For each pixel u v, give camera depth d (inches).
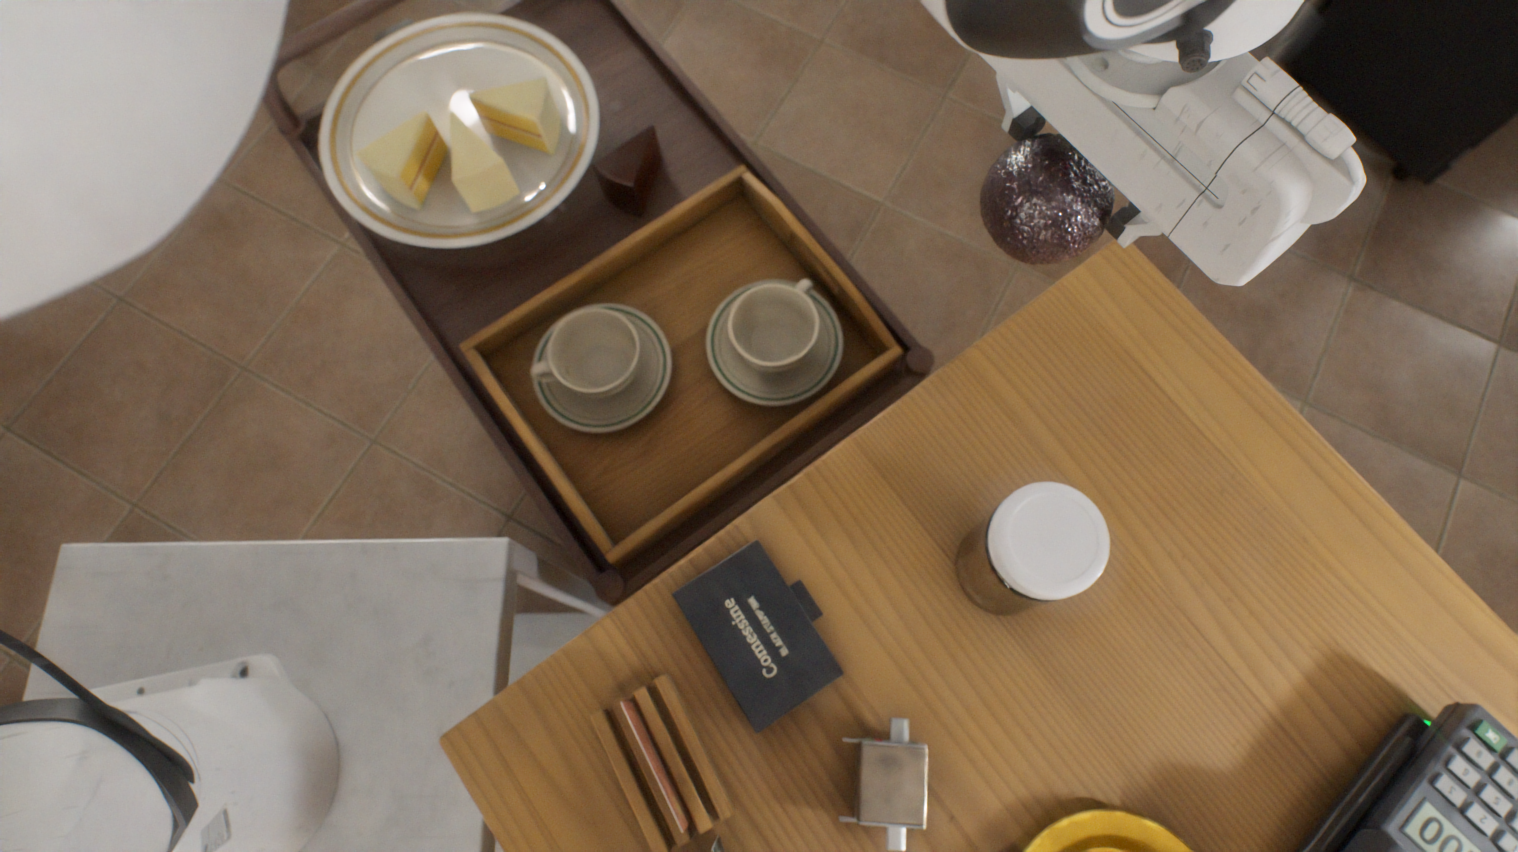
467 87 37.54
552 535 61.03
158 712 21.60
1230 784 22.96
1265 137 12.53
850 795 22.73
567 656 23.71
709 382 35.51
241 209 68.68
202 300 66.20
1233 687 23.73
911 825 21.51
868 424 25.94
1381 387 65.49
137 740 19.46
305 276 66.96
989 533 20.37
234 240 67.82
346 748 26.46
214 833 21.74
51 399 63.55
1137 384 26.45
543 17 41.53
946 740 23.19
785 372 35.38
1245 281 14.40
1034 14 7.71
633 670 23.62
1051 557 19.66
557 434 34.72
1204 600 24.45
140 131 4.14
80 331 65.25
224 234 67.97
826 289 36.55
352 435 63.07
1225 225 13.79
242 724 23.65
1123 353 26.76
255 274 66.94
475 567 28.23
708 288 36.83
